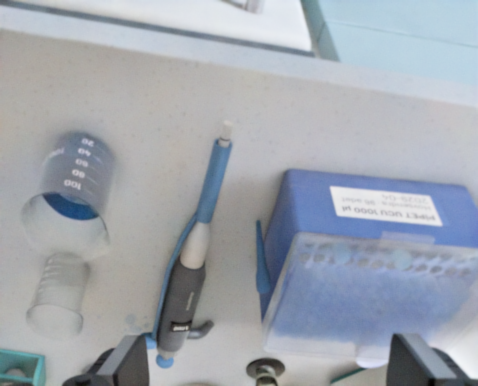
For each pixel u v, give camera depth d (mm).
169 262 361
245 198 333
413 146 296
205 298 418
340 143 297
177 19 335
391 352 153
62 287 418
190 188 330
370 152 301
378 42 369
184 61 265
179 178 324
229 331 453
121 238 370
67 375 534
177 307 388
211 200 313
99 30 270
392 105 277
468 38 400
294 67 273
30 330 471
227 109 284
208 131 296
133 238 369
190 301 382
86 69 271
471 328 428
